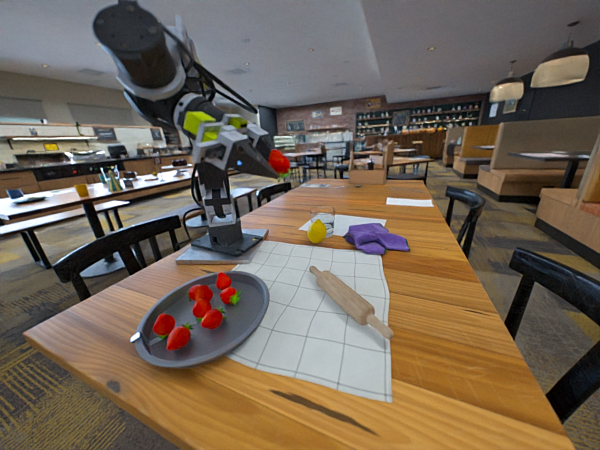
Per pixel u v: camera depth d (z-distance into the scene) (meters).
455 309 0.415
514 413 0.259
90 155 4.009
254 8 3.264
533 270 0.575
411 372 0.310
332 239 0.732
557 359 1.035
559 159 2.232
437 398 0.278
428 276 0.515
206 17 3.423
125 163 4.337
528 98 6.306
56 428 0.883
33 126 3.696
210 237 0.685
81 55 4.503
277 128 13.506
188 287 0.498
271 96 9.629
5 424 0.906
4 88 5.097
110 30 0.211
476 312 0.405
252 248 0.669
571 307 1.324
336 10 3.436
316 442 0.244
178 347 0.350
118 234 0.901
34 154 3.548
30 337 0.408
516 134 3.290
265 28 3.855
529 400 0.270
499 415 0.258
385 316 0.407
